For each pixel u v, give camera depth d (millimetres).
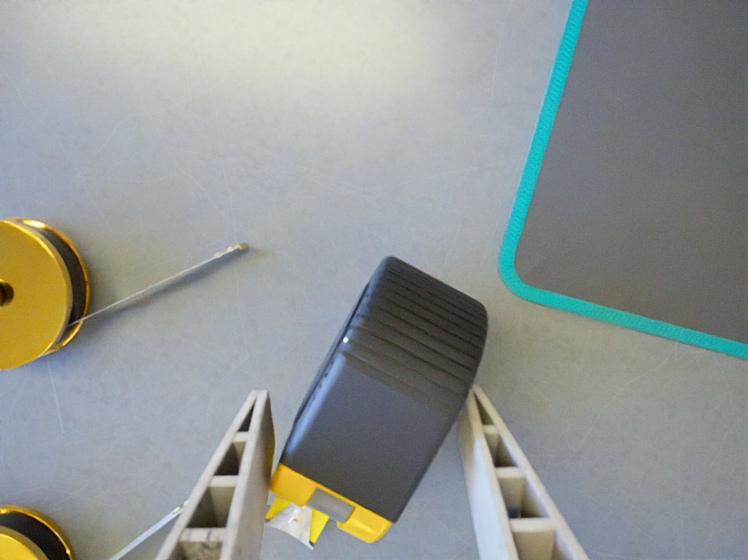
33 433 213
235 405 207
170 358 206
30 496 216
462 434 161
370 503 141
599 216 190
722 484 202
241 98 194
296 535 202
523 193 191
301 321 202
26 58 196
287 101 193
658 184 188
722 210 188
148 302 204
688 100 184
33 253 184
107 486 214
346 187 196
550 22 186
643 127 186
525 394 202
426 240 197
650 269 192
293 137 195
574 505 206
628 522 206
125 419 210
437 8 187
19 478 215
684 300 192
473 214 195
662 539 206
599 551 208
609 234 191
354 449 140
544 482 205
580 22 183
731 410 199
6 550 198
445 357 142
